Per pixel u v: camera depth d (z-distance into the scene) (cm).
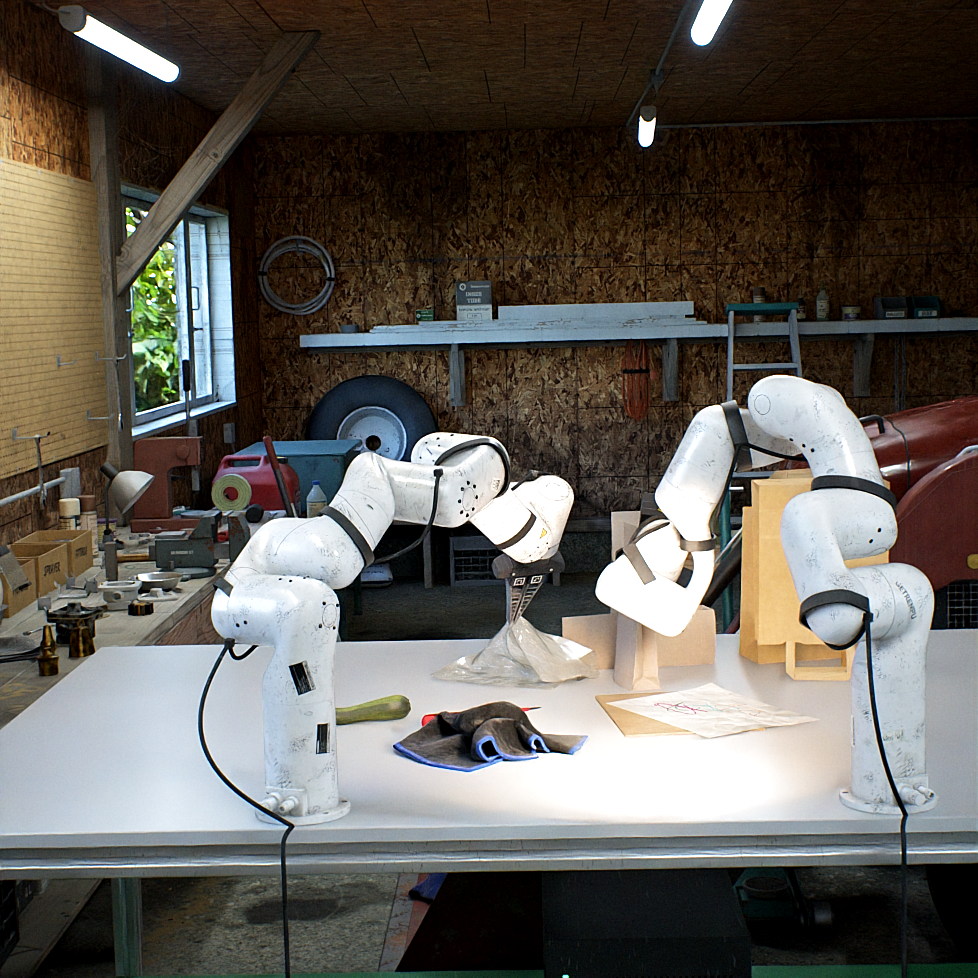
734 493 1021.6
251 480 763.4
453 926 367.3
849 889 461.4
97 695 306.0
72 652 400.8
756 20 634.7
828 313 994.2
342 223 1011.7
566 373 1017.0
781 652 318.5
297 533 234.2
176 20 601.7
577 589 956.2
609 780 243.1
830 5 606.4
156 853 226.1
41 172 559.1
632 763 251.7
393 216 1010.4
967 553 381.6
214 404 903.6
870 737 225.1
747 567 323.1
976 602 405.2
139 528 625.3
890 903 450.0
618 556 255.9
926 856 223.6
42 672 380.6
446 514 243.4
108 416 641.8
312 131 987.6
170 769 255.0
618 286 1011.0
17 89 543.3
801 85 832.9
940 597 397.7
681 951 278.1
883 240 1004.0
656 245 1008.0
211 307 927.0
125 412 652.7
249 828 224.9
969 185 999.4
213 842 224.8
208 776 250.6
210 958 424.0
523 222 1008.7
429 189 1008.3
